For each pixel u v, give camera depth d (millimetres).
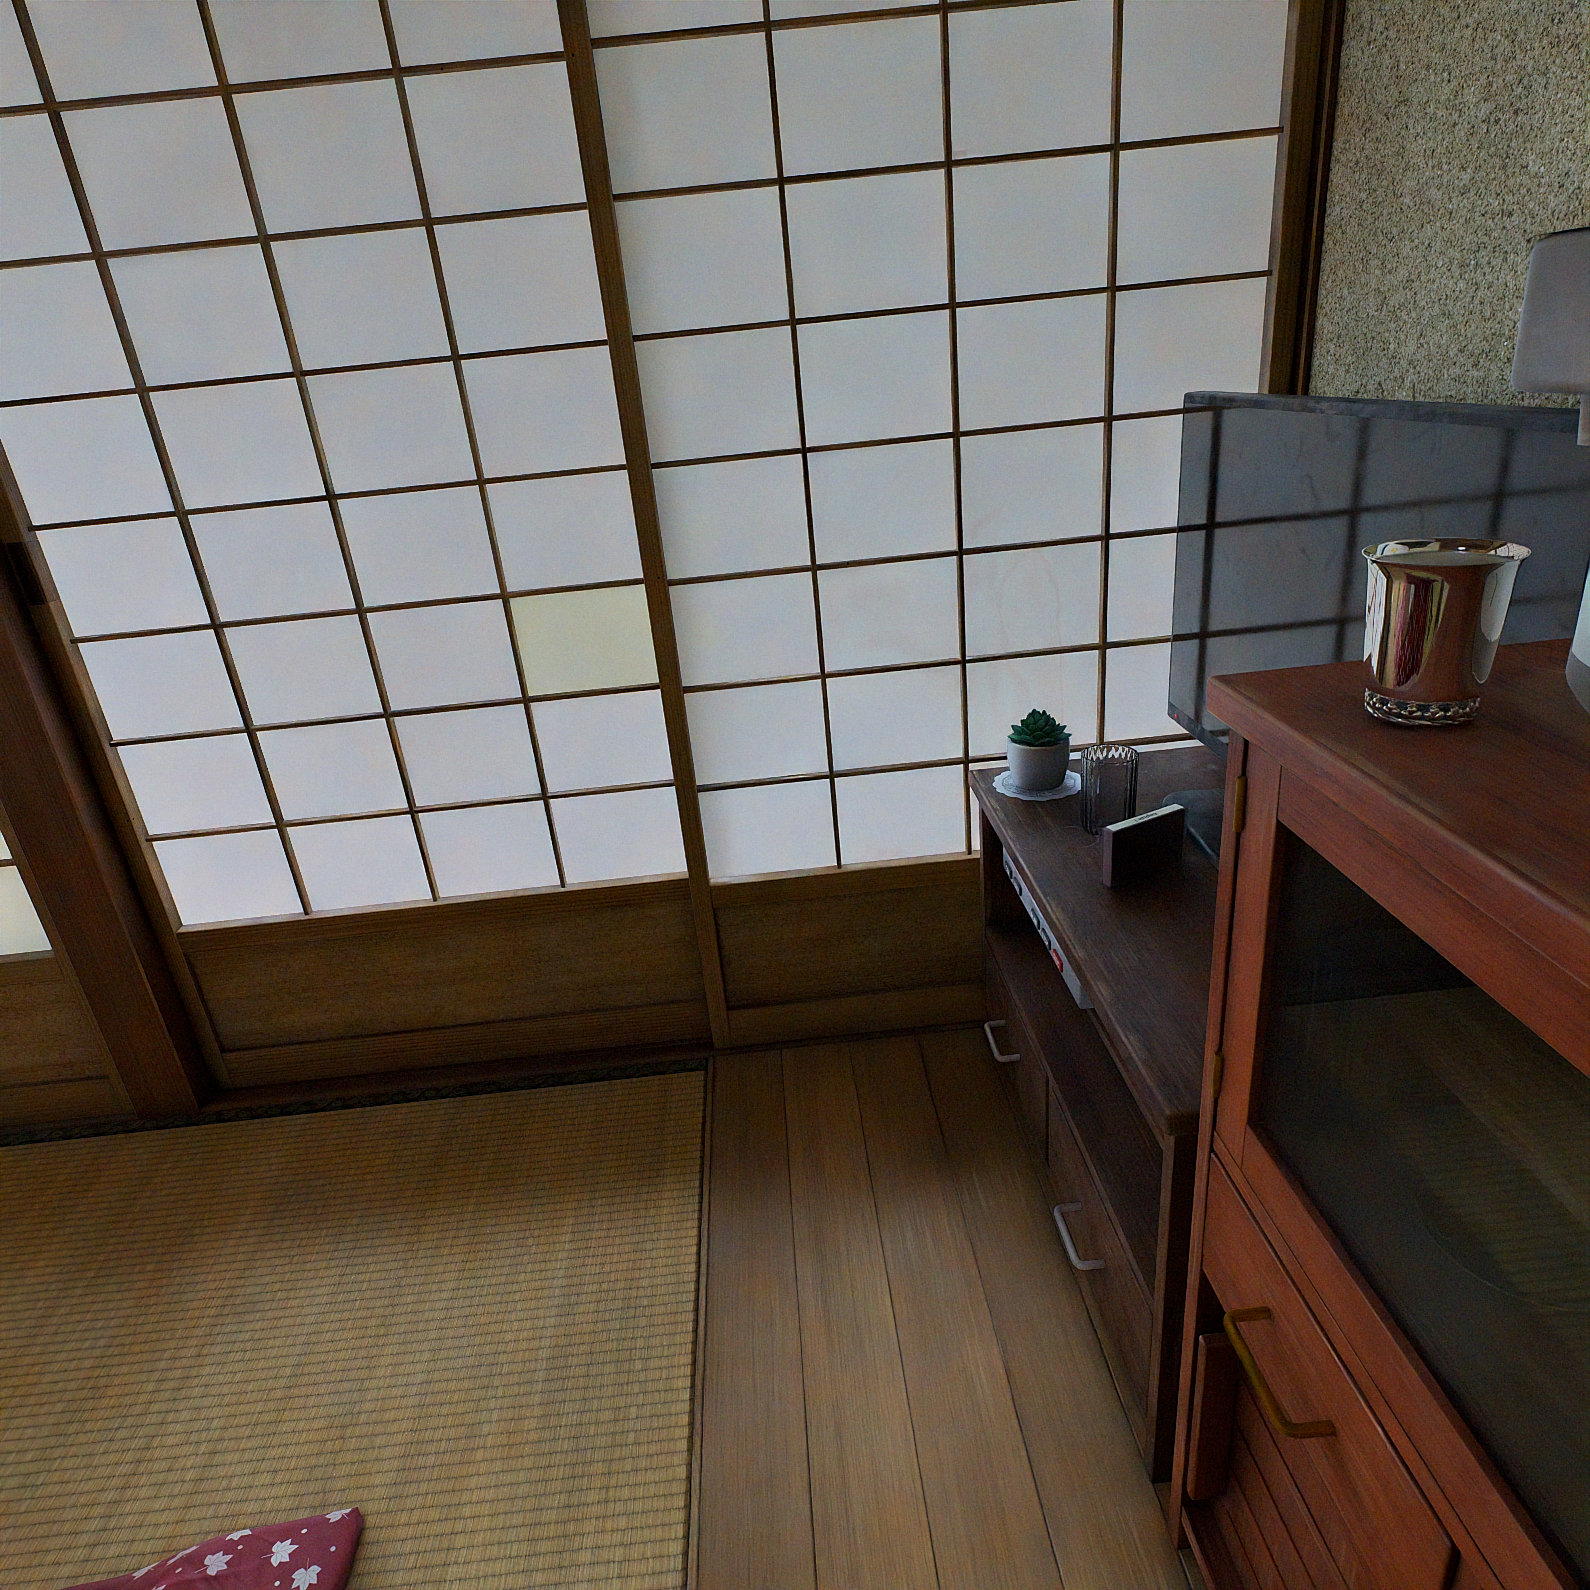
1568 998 385
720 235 1255
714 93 1198
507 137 1235
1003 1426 1054
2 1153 1614
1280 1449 744
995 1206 1323
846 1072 1599
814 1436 1064
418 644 1467
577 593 1450
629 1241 1328
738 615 1437
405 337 1313
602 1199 1401
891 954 1645
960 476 1364
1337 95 1188
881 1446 1047
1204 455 1244
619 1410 1112
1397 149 1094
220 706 1488
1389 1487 547
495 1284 1285
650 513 1351
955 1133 1453
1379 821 470
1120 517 1411
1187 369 1341
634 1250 1314
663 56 1181
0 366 1303
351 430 1353
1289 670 633
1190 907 1075
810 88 1200
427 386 1337
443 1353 1199
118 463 1354
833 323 1299
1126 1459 1012
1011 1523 967
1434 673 512
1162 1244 878
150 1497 1072
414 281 1289
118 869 1526
